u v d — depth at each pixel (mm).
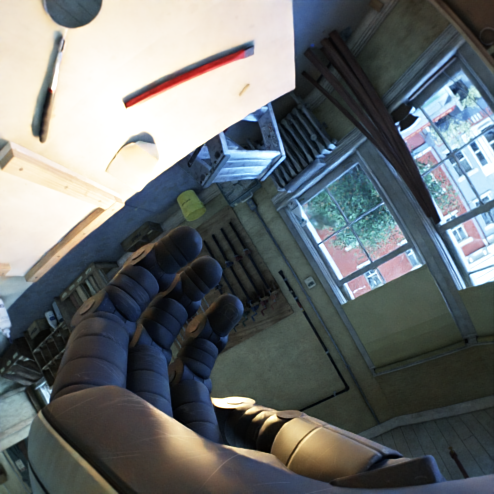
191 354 137
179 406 114
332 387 2754
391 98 1620
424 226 1930
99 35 302
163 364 114
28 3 203
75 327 90
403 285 2176
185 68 454
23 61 266
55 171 464
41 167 424
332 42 1513
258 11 397
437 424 2250
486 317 1788
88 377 67
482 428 1853
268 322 2803
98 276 2862
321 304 2678
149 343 119
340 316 2650
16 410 3497
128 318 105
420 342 2236
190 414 109
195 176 1164
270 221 2690
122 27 311
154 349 116
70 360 72
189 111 578
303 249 2625
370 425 2709
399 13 1256
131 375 98
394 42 1395
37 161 419
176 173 2224
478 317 1845
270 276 2740
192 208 2577
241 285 2763
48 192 517
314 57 1558
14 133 357
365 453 64
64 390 62
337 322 2664
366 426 2720
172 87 467
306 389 2820
